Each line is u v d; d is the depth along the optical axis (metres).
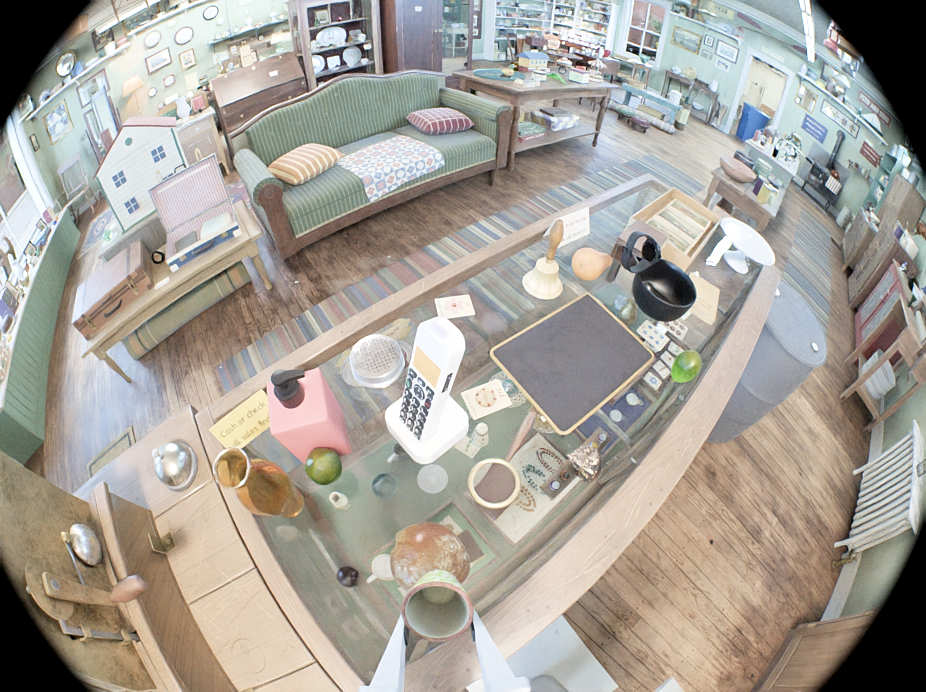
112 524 0.287
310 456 0.435
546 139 2.840
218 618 0.339
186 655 0.245
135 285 1.329
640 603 1.047
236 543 0.415
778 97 5.202
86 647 0.111
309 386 0.430
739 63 3.633
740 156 1.914
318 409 0.414
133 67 2.402
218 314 1.870
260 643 0.329
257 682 0.288
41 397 1.364
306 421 0.406
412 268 2.062
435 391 0.417
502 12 5.306
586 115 3.995
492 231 2.278
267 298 1.938
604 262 0.704
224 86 2.337
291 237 1.805
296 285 1.995
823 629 0.518
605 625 1.010
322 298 1.932
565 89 2.343
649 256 0.625
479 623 0.195
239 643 0.322
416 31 2.931
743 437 1.440
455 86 3.836
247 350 1.718
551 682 0.808
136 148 1.194
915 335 0.767
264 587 0.382
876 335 1.317
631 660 0.900
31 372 1.310
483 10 5.283
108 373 1.597
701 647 0.867
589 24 5.588
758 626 0.845
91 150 2.738
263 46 3.680
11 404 0.956
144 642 0.201
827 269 2.455
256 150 1.832
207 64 3.303
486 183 2.662
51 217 2.110
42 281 1.714
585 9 5.334
